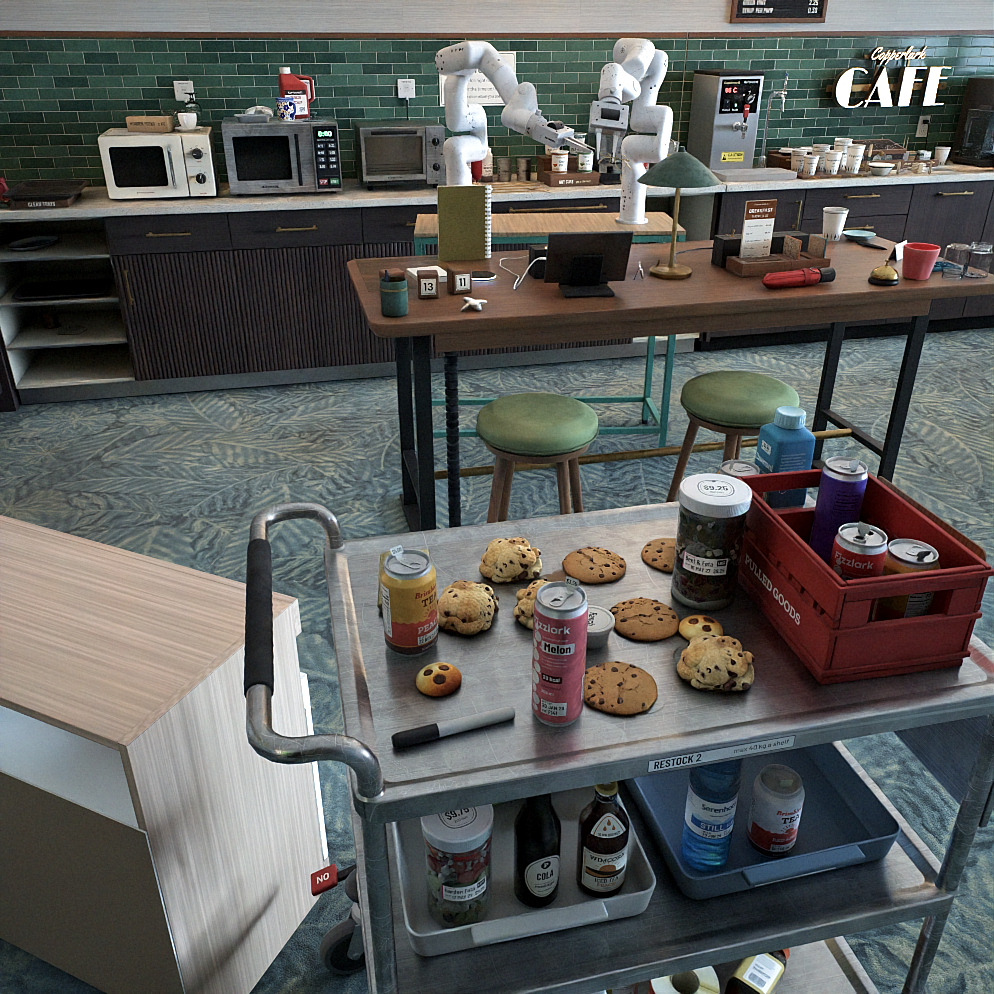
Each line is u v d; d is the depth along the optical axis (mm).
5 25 4044
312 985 1686
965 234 4978
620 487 3516
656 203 5089
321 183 4160
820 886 1205
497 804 1323
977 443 3889
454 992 1068
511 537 1347
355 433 3987
